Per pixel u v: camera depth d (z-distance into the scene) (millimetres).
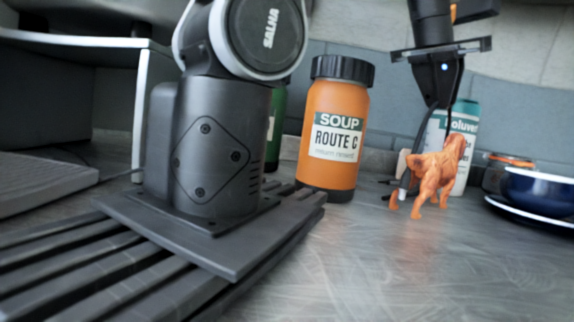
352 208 356
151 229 147
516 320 152
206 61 154
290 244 216
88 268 108
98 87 534
